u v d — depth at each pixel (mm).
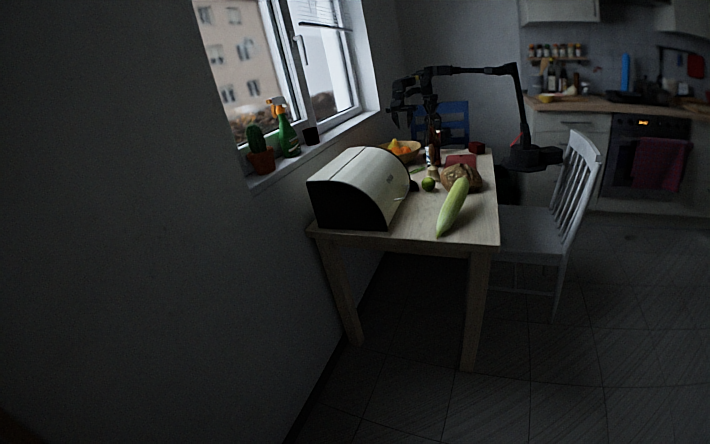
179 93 530
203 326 618
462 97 2108
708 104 1019
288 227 914
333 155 1164
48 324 311
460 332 1260
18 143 264
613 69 1455
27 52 242
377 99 1623
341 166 940
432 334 1289
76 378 341
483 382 1011
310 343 1063
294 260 952
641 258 1278
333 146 1160
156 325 507
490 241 704
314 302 1081
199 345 605
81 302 370
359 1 1337
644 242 1373
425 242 778
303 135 1123
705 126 925
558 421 769
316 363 1109
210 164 626
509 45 1741
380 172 947
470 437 833
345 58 1510
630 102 1221
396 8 1922
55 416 284
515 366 1030
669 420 537
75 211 364
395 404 1022
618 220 1580
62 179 340
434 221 850
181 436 528
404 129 2187
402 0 1869
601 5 1260
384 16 1687
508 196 2056
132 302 461
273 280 855
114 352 418
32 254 296
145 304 487
